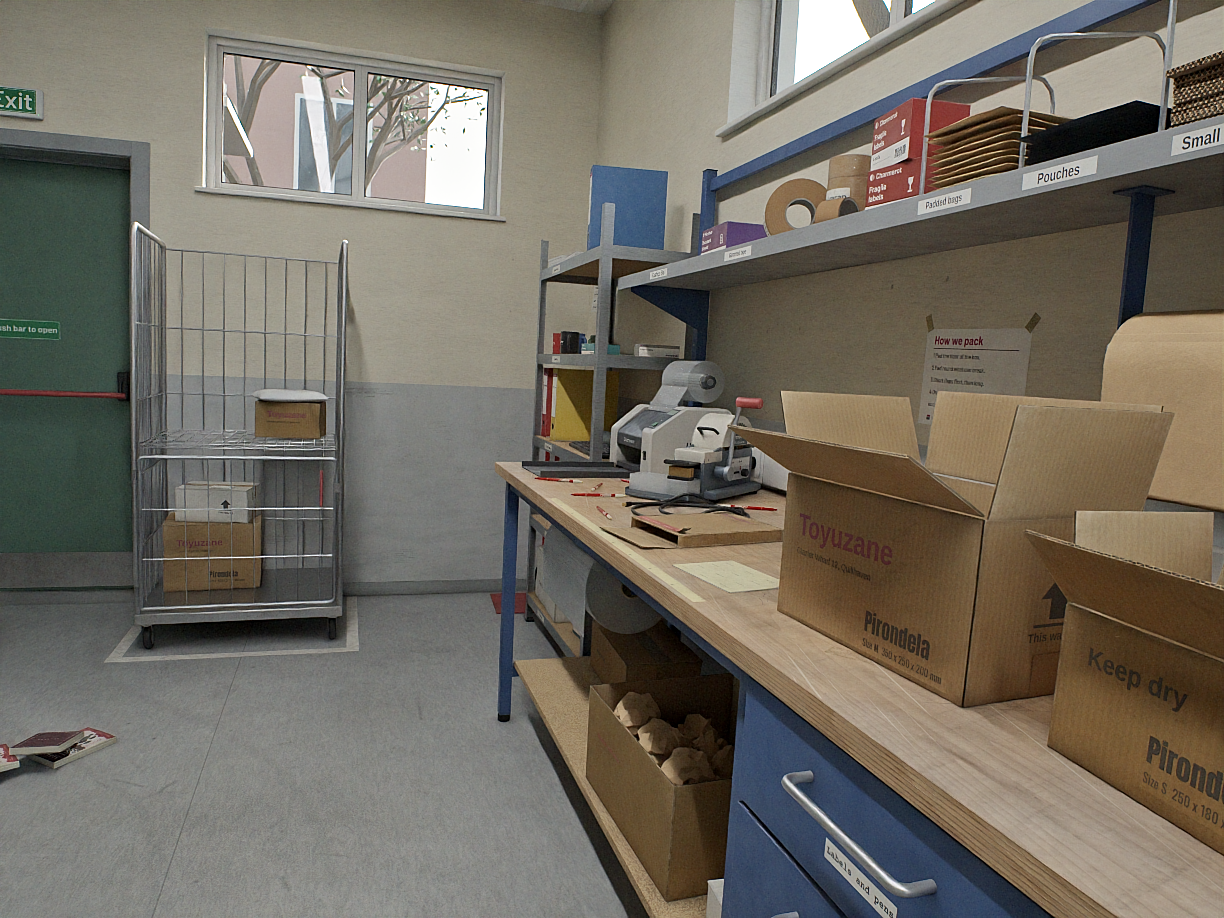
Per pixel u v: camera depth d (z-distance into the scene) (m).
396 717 2.772
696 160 3.010
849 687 0.883
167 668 3.068
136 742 2.477
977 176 1.249
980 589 0.824
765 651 0.986
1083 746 0.711
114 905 1.739
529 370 4.286
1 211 3.645
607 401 3.608
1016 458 0.802
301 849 1.993
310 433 3.594
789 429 1.151
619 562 1.474
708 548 1.551
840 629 1.024
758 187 2.548
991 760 0.722
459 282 4.119
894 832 0.746
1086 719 0.709
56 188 3.701
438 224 4.051
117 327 3.854
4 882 1.782
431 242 4.052
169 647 3.285
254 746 2.504
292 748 2.508
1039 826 0.614
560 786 2.375
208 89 3.750
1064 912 0.549
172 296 3.729
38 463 3.822
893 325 1.905
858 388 2.035
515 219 4.164
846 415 1.196
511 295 4.207
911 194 1.486
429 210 3.999
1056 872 0.556
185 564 3.193
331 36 3.791
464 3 3.952
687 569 1.366
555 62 4.123
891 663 0.937
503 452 4.299
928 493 0.844
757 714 1.001
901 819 0.737
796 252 1.850
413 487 4.180
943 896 0.681
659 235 3.046
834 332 2.139
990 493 1.107
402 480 4.158
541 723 2.790
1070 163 1.023
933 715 0.817
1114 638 0.683
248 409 3.892
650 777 1.613
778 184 2.428
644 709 1.875
